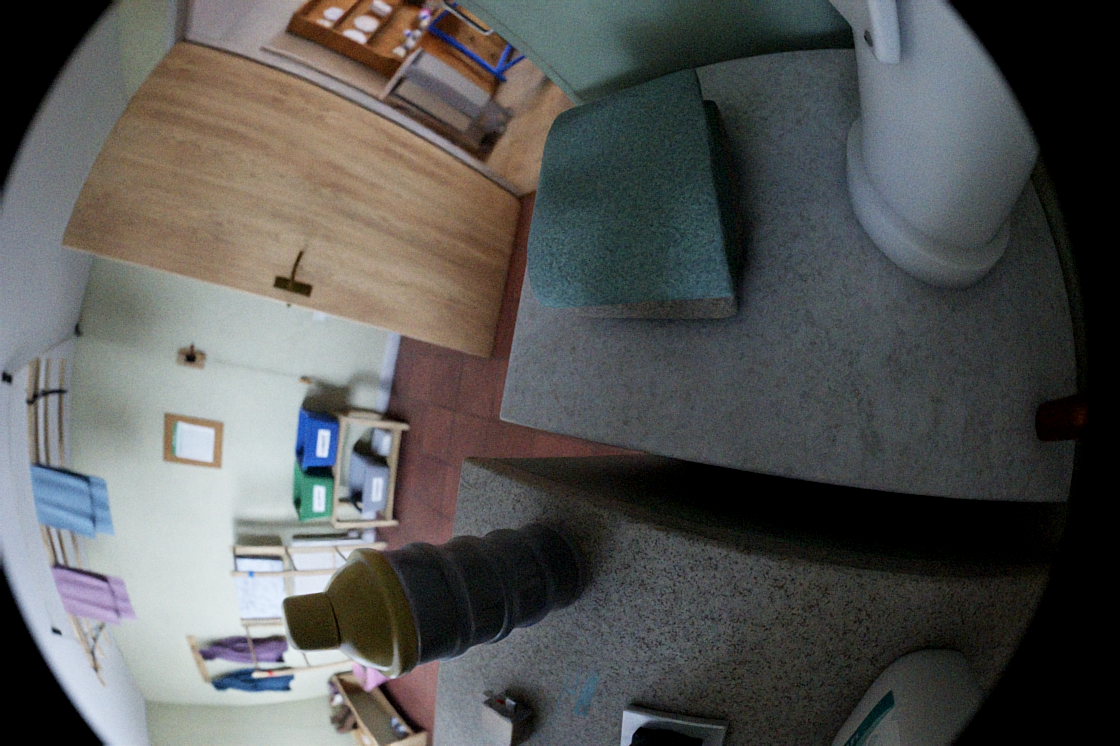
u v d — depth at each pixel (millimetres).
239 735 918
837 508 265
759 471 204
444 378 2004
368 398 2371
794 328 200
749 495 334
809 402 186
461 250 1539
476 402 1768
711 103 191
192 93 510
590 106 247
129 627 725
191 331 1390
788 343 202
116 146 342
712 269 174
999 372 72
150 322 1161
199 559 1355
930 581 74
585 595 233
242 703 1258
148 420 1175
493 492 318
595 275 224
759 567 158
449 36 1840
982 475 75
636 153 203
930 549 107
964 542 92
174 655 958
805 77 178
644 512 241
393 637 125
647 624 195
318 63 1571
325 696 1865
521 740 217
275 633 1689
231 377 1621
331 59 1642
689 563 189
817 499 316
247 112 716
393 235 1281
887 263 147
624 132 215
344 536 2227
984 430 79
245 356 1685
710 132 185
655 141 194
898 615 82
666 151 185
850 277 170
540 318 370
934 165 61
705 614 171
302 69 837
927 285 123
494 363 1723
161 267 628
